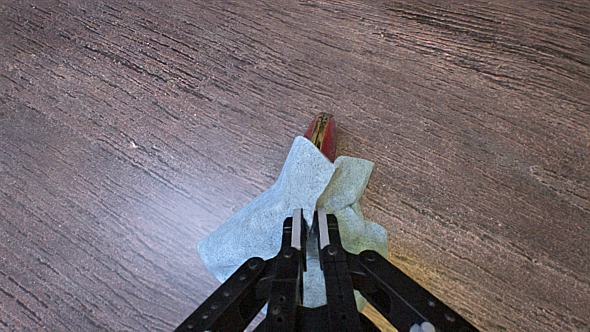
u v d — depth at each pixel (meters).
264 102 0.313
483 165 0.278
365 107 0.303
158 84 0.328
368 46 0.323
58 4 0.372
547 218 0.262
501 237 0.260
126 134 0.314
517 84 0.299
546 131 0.283
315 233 0.182
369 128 0.297
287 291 0.118
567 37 0.310
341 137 0.296
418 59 0.315
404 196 0.276
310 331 0.108
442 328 0.102
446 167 0.280
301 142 0.196
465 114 0.294
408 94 0.304
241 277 0.133
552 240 0.256
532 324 0.240
